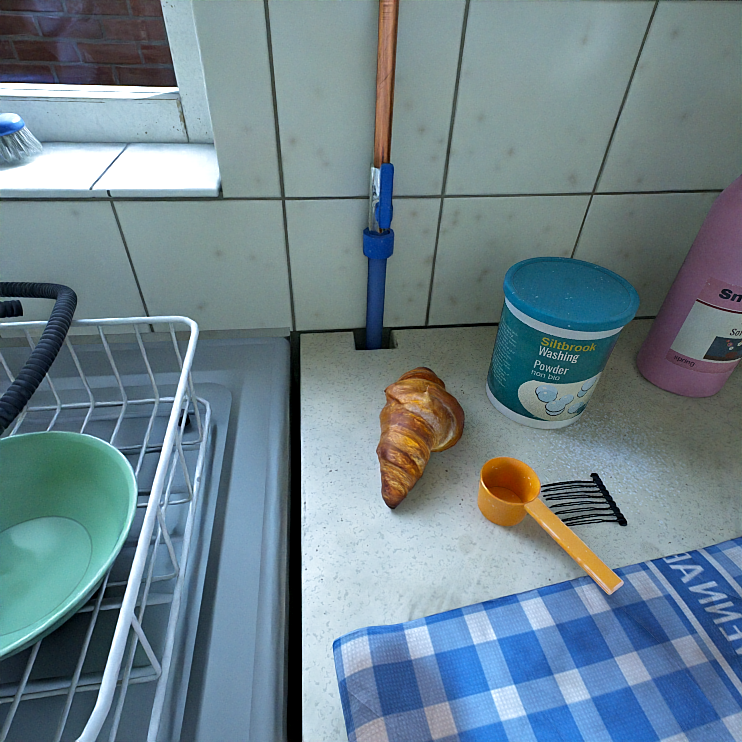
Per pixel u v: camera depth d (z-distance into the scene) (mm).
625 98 445
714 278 427
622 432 459
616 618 323
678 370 483
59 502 353
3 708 288
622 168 484
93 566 319
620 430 461
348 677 288
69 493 354
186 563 338
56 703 290
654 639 314
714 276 427
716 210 418
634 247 543
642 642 312
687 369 478
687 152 481
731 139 478
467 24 394
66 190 432
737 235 403
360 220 487
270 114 418
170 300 521
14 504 348
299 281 523
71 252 477
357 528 373
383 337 593
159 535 349
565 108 442
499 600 331
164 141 543
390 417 415
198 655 308
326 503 389
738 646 313
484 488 365
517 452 436
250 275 513
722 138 477
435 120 436
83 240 470
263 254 499
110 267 490
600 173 487
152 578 328
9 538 338
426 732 271
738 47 428
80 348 530
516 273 432
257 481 405
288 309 544
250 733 275
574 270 439
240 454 426
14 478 350
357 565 351
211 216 469
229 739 273
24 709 287
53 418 432
